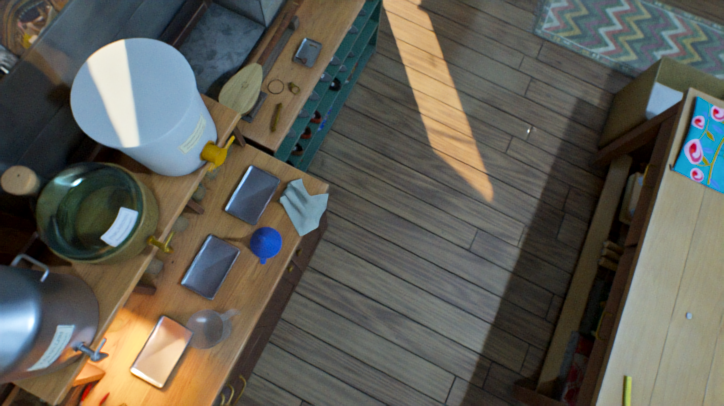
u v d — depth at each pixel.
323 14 1.891
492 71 2.759
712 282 1.648
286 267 1.515
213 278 1.455
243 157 1.584
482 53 2.792
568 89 2.752
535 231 2.480
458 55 2.778
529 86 2.743
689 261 1.666
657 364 1.553
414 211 2.475
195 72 1.757
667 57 2.357
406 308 2.323
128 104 0.984
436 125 2.632
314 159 2.530
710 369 1.559
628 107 2.465
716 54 2.878
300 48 1.831
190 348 1.393
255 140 1.711
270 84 1.783
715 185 1.757
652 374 1.542
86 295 1.095
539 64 2.792
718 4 2.998
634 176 2.342
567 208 2.529
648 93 2.305
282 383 2.187
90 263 1.055
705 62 2.856
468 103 2.685
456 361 2.260
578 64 2.808
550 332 2.326
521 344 2.302
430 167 2.554
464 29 2.836
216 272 1.461
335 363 2.227
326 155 2.541
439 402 2.211
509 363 2.272
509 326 2.324
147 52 1.023
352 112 2.626
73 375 1.086
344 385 2.200
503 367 2.264
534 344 2.304
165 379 1.360
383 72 2.714
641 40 2.880
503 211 2.502
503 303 2.356
